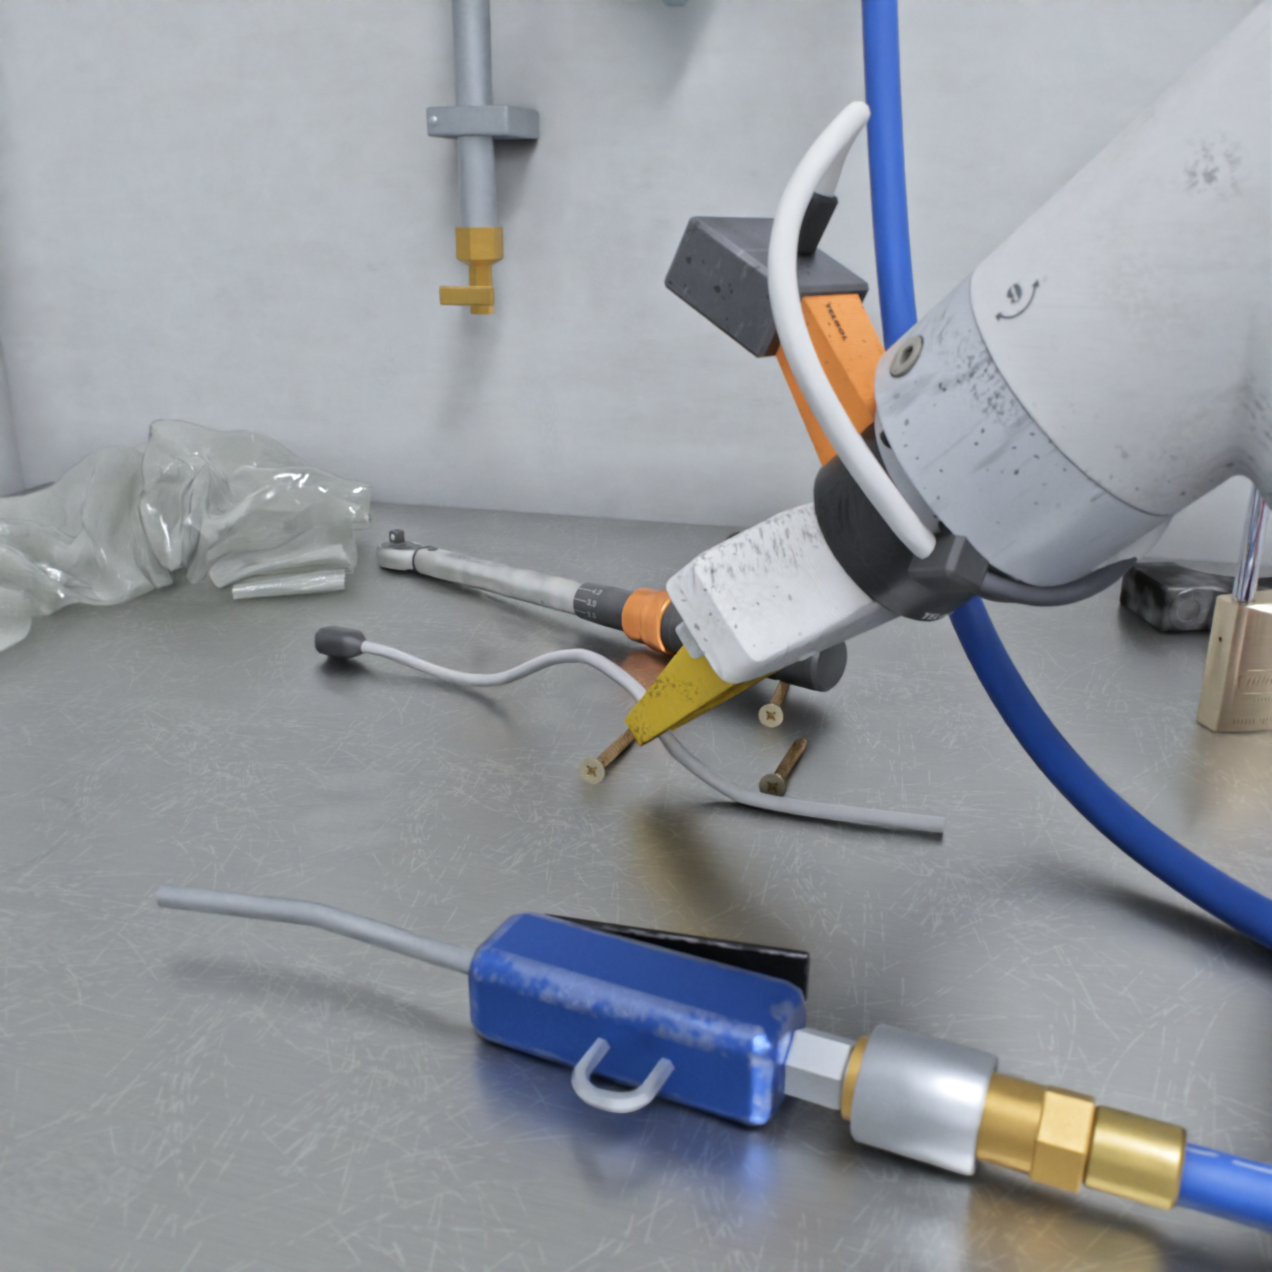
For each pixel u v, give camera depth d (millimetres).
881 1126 249
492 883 365
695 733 467
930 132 660
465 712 486
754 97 679
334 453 825
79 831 393
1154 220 244
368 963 326
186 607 611
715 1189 250
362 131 746
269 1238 237
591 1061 267
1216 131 234
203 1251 234
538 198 731
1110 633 573
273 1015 304
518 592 601
